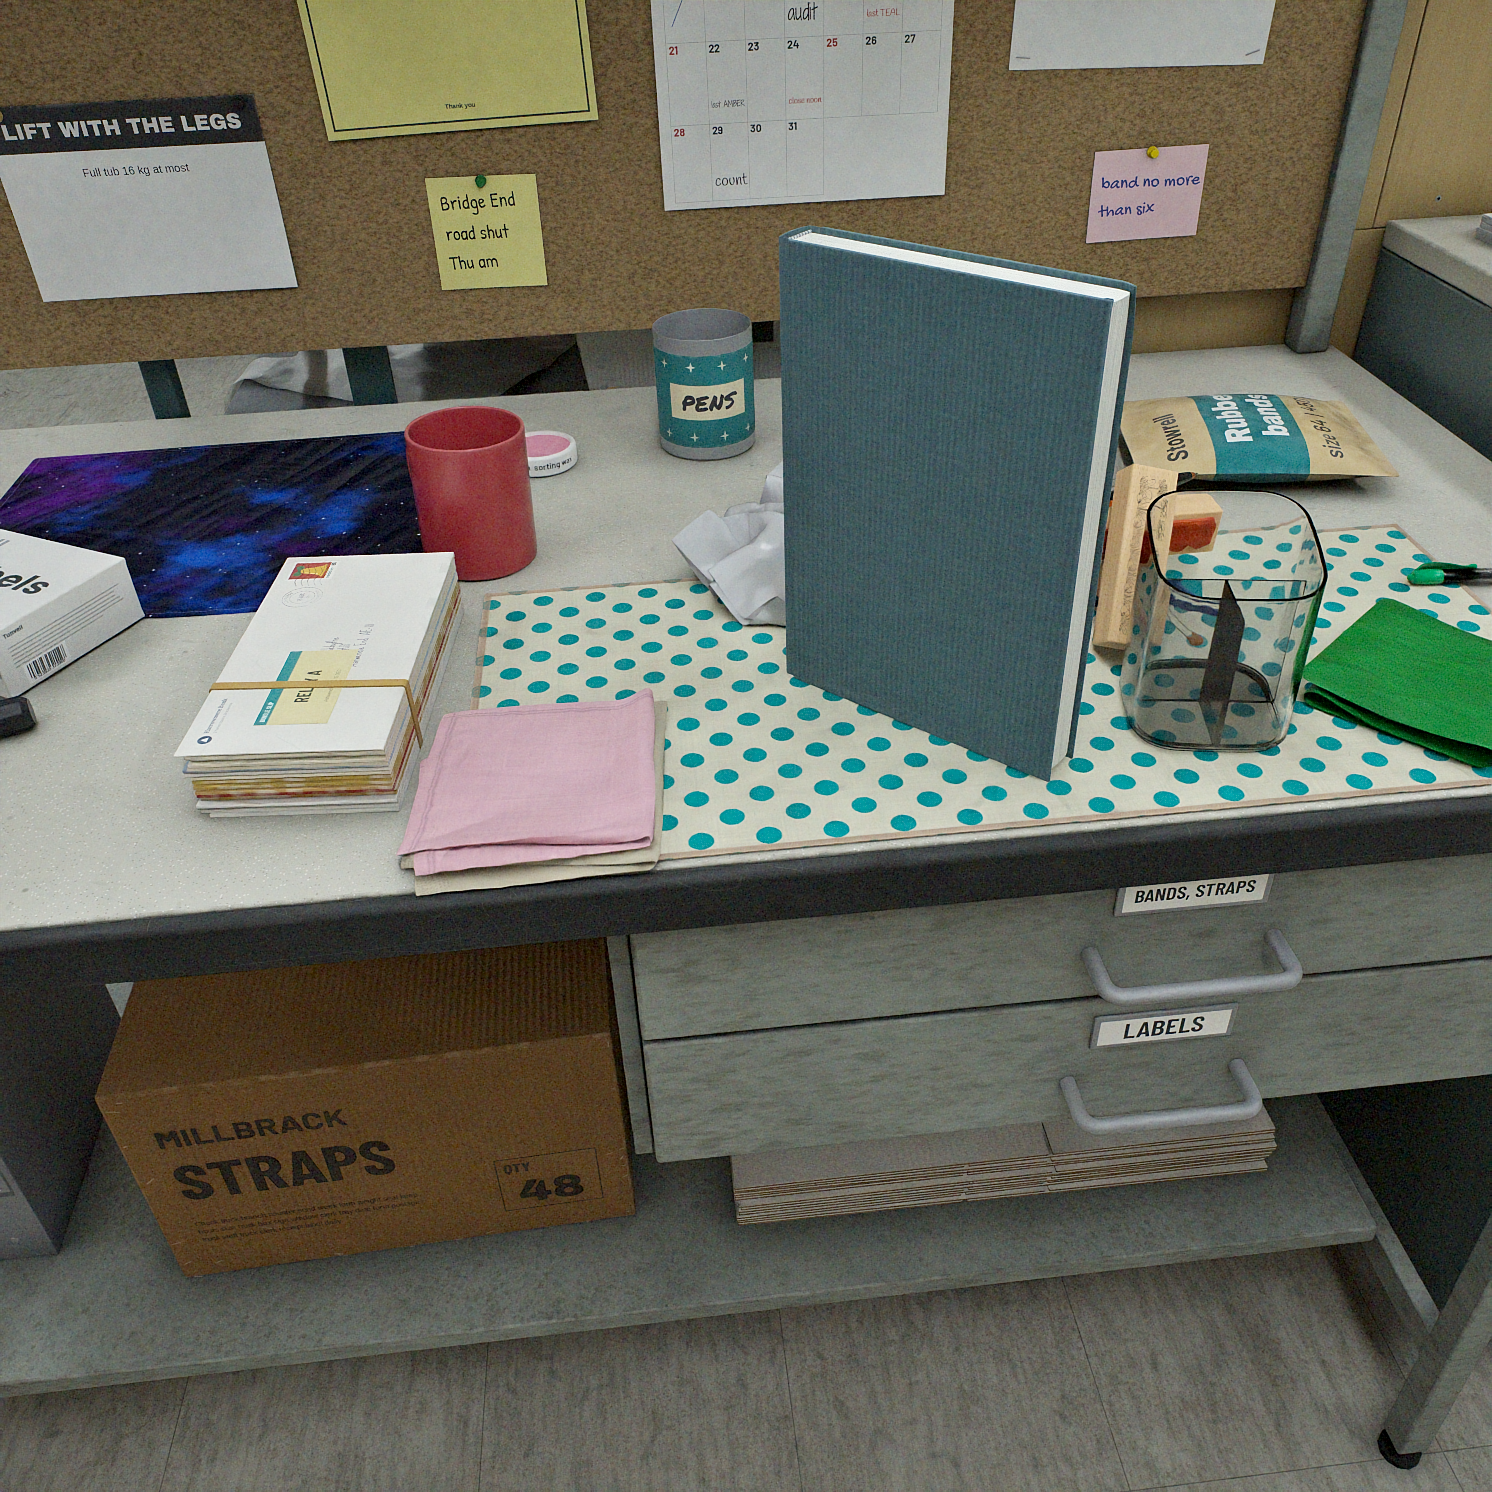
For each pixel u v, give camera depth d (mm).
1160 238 1161
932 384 635
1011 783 713
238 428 1159
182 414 1195
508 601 891
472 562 907
